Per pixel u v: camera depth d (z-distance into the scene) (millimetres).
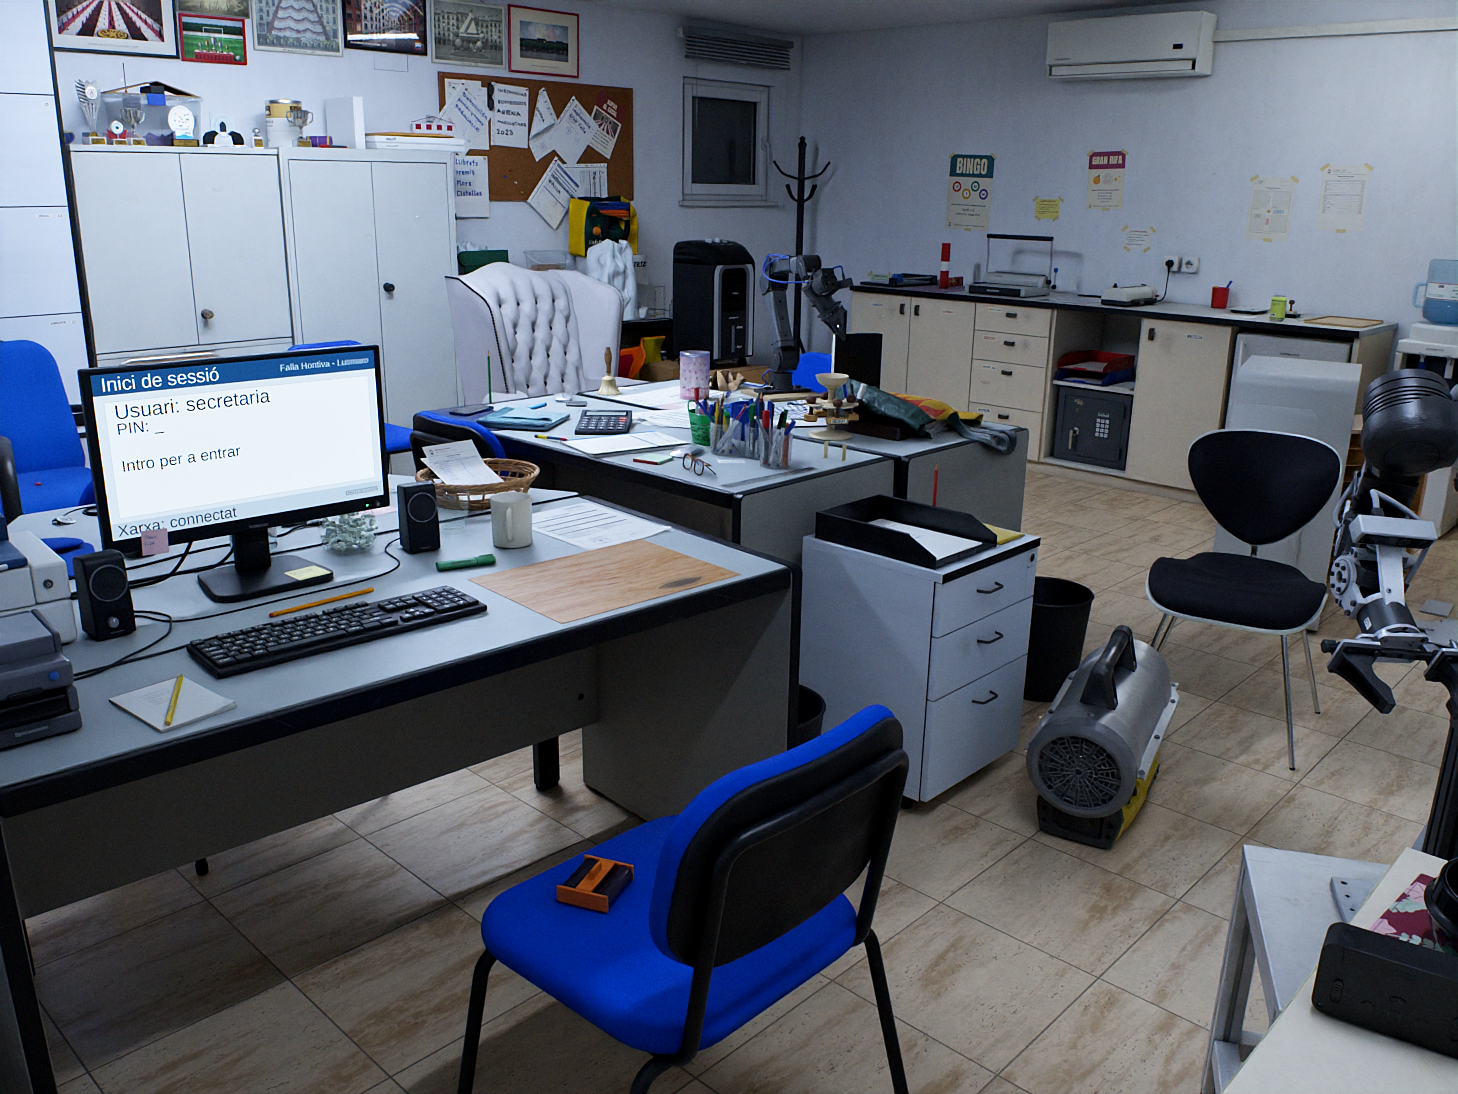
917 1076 1960
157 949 2243
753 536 2778
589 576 2132
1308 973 1486
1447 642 3851
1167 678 2817
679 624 2494
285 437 2042
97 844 2051
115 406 1840
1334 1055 960
